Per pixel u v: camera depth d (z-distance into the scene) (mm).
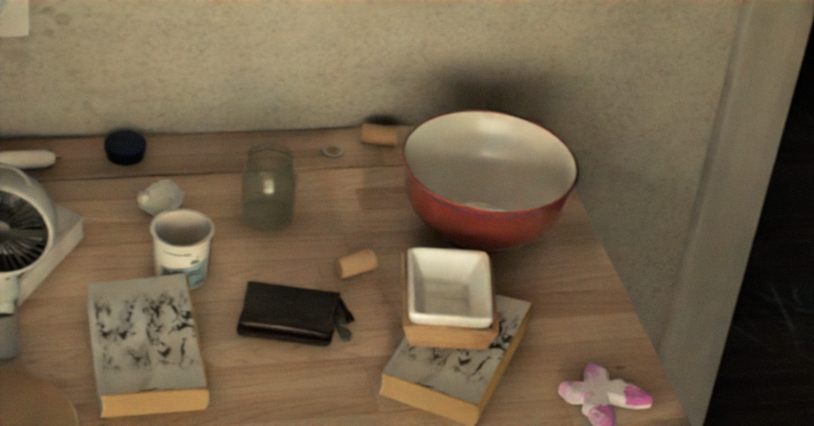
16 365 1735
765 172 2326
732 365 3026
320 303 1827
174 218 1864
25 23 1923
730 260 2405
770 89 2239
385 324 1845
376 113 2145
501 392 1777
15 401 1678
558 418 1755
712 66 2216
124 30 1997
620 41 2161
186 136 2089
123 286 1805
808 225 3394
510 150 2030
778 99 2252
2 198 1618
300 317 1806
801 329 3127
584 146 2248
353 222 1984
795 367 3040
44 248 1657
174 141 2078
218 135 2098
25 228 1642
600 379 1790
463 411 1726
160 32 2009
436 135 2005
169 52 2028
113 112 2060
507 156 2033
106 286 1803
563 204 1907
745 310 3156
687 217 2361
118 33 1998
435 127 1999
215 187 2011
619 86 2203
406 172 1910
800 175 3536
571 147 2244
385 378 1741
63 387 1716
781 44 2199
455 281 1835
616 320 1891
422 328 1746
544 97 2187
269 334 1801
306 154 2084
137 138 2043
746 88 2229
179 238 1880
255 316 1801
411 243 1964
